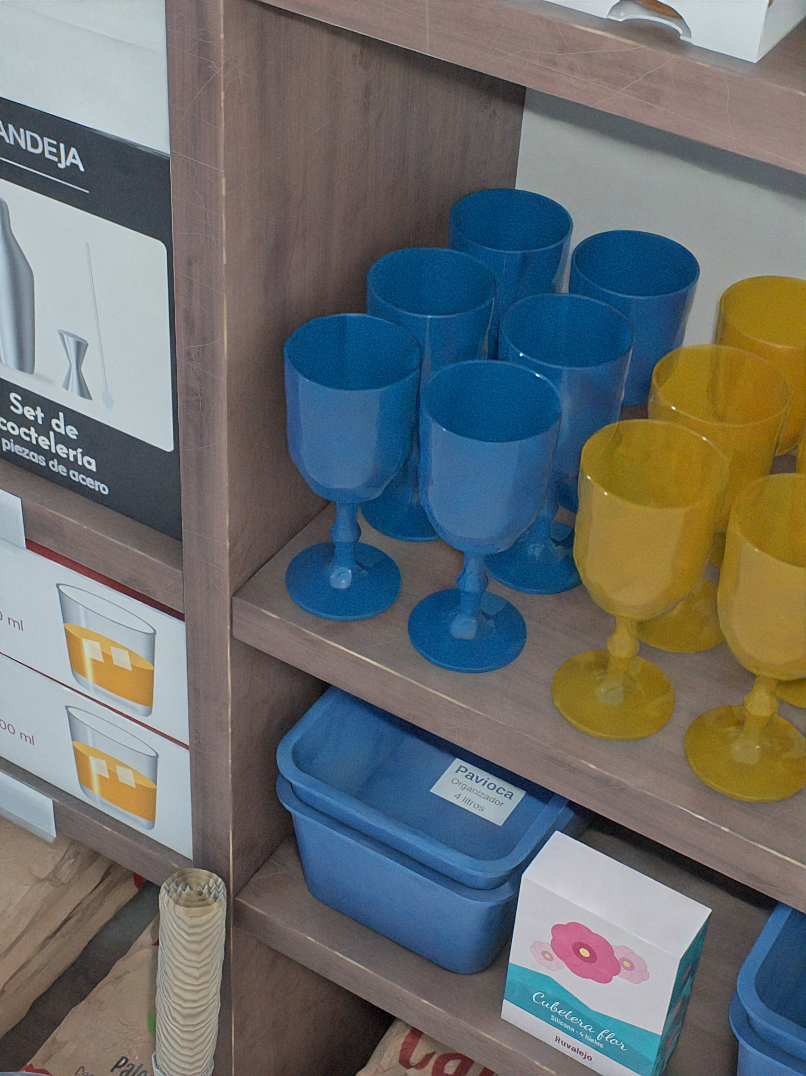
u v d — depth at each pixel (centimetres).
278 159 95.5
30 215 104.7
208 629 113.0
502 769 135.2
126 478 113.1
